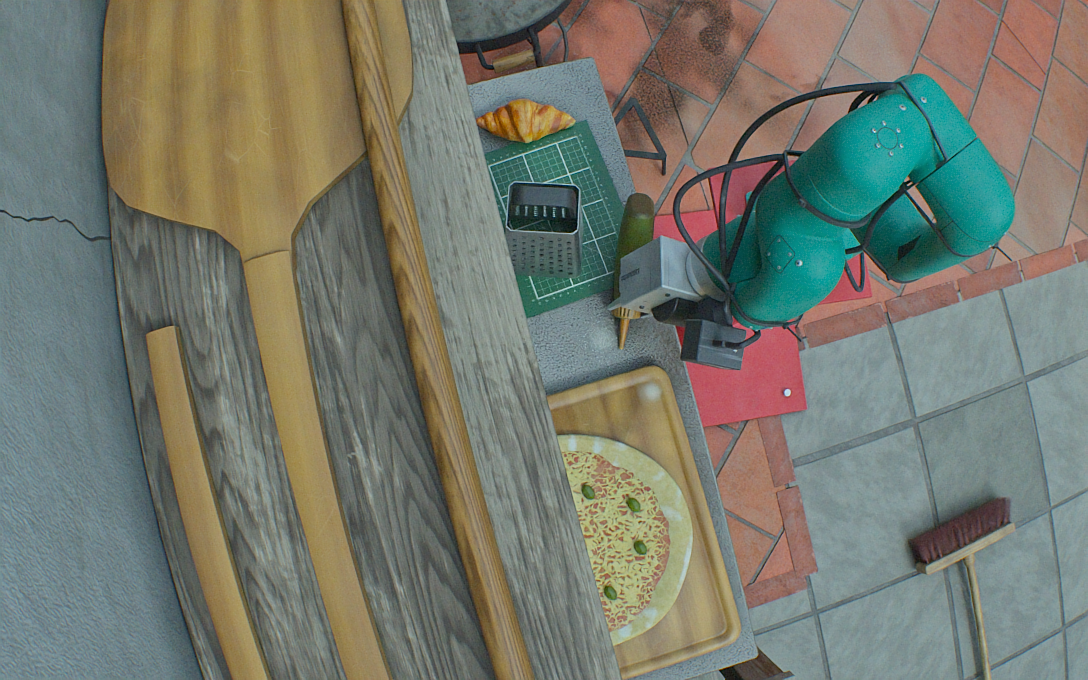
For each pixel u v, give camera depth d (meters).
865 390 1.891
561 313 1.042
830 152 0.594
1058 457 1.864
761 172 1.087
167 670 0.450
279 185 0.534
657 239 0.867
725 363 0.837
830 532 1.835
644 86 2.007
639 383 1.010
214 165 0.536
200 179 0.534
